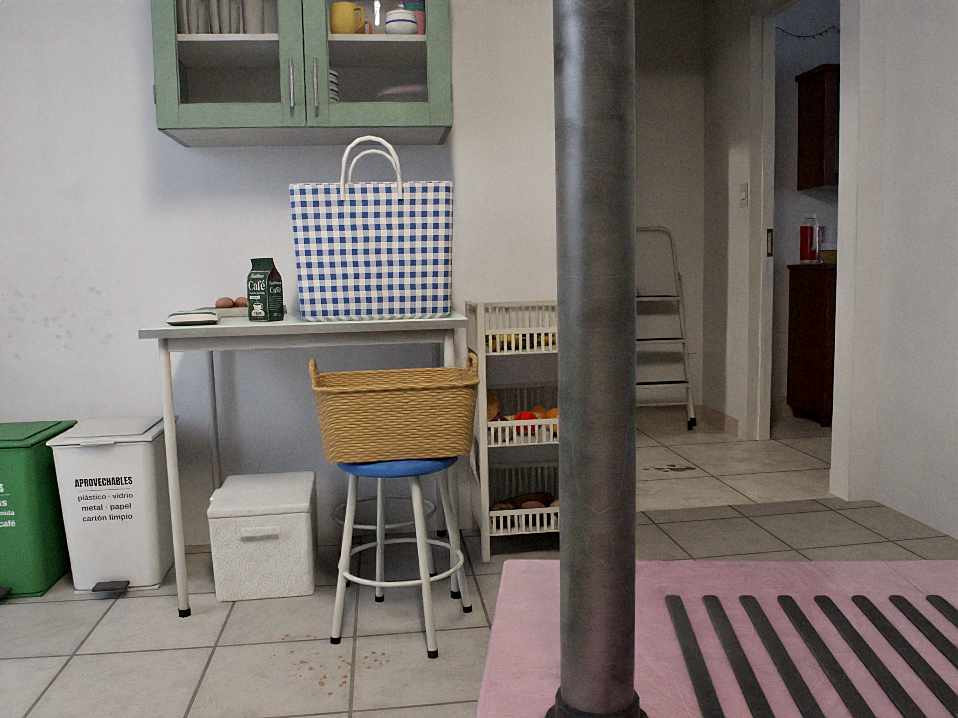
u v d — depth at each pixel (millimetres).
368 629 1914
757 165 3693
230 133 2180
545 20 2491
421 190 1941
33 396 2415
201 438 2499
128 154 2371
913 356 2589
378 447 1738
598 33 363
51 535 2185
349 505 1823
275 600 2093
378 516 2007
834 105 3999
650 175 4190
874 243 2728
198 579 2245
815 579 620
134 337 2436
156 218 2404
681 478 3204
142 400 2461
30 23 2289
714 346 4185
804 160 4214
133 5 2323
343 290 1953
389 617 1979
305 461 2552
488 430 2494
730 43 3831
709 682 467
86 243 2385
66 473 2082
